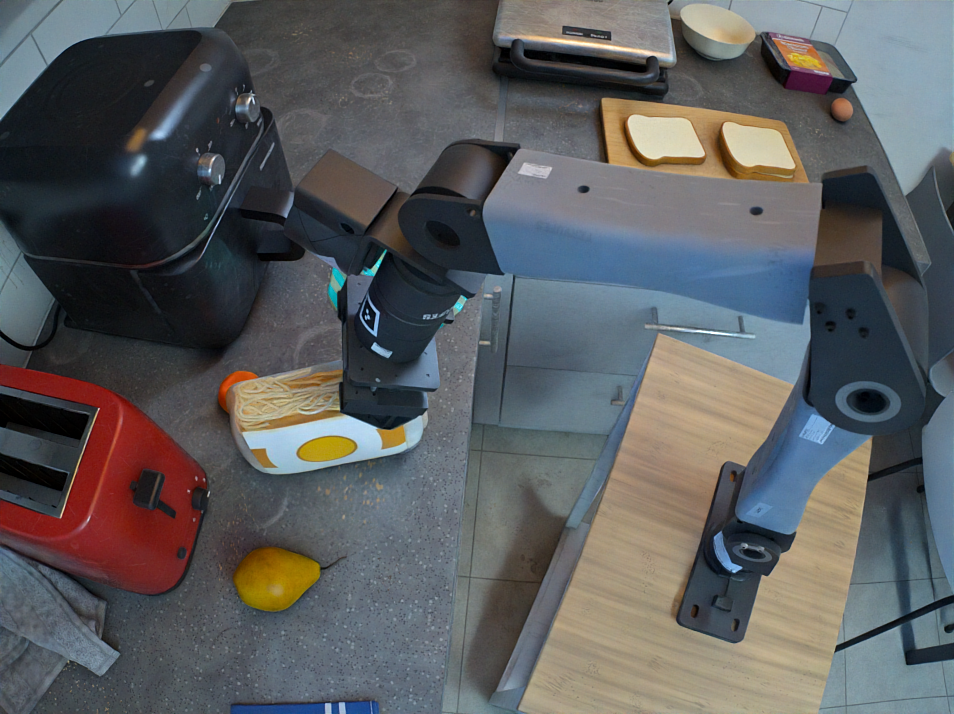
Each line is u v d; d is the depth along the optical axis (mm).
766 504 449
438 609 597
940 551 1005
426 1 1158
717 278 289
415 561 622
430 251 380
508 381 1337
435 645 579
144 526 511
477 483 1609
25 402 500
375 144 927
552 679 558
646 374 728
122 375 722
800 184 282
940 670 1312
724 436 688
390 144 927
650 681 555
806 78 1019
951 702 1269
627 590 603
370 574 614
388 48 1065
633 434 689
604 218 308
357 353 485
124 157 492
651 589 603
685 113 957
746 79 1052
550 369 1280
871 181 267
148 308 652
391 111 968
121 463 480
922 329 281
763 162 867
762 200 285
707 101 1007
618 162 889
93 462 466
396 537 634
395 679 561
